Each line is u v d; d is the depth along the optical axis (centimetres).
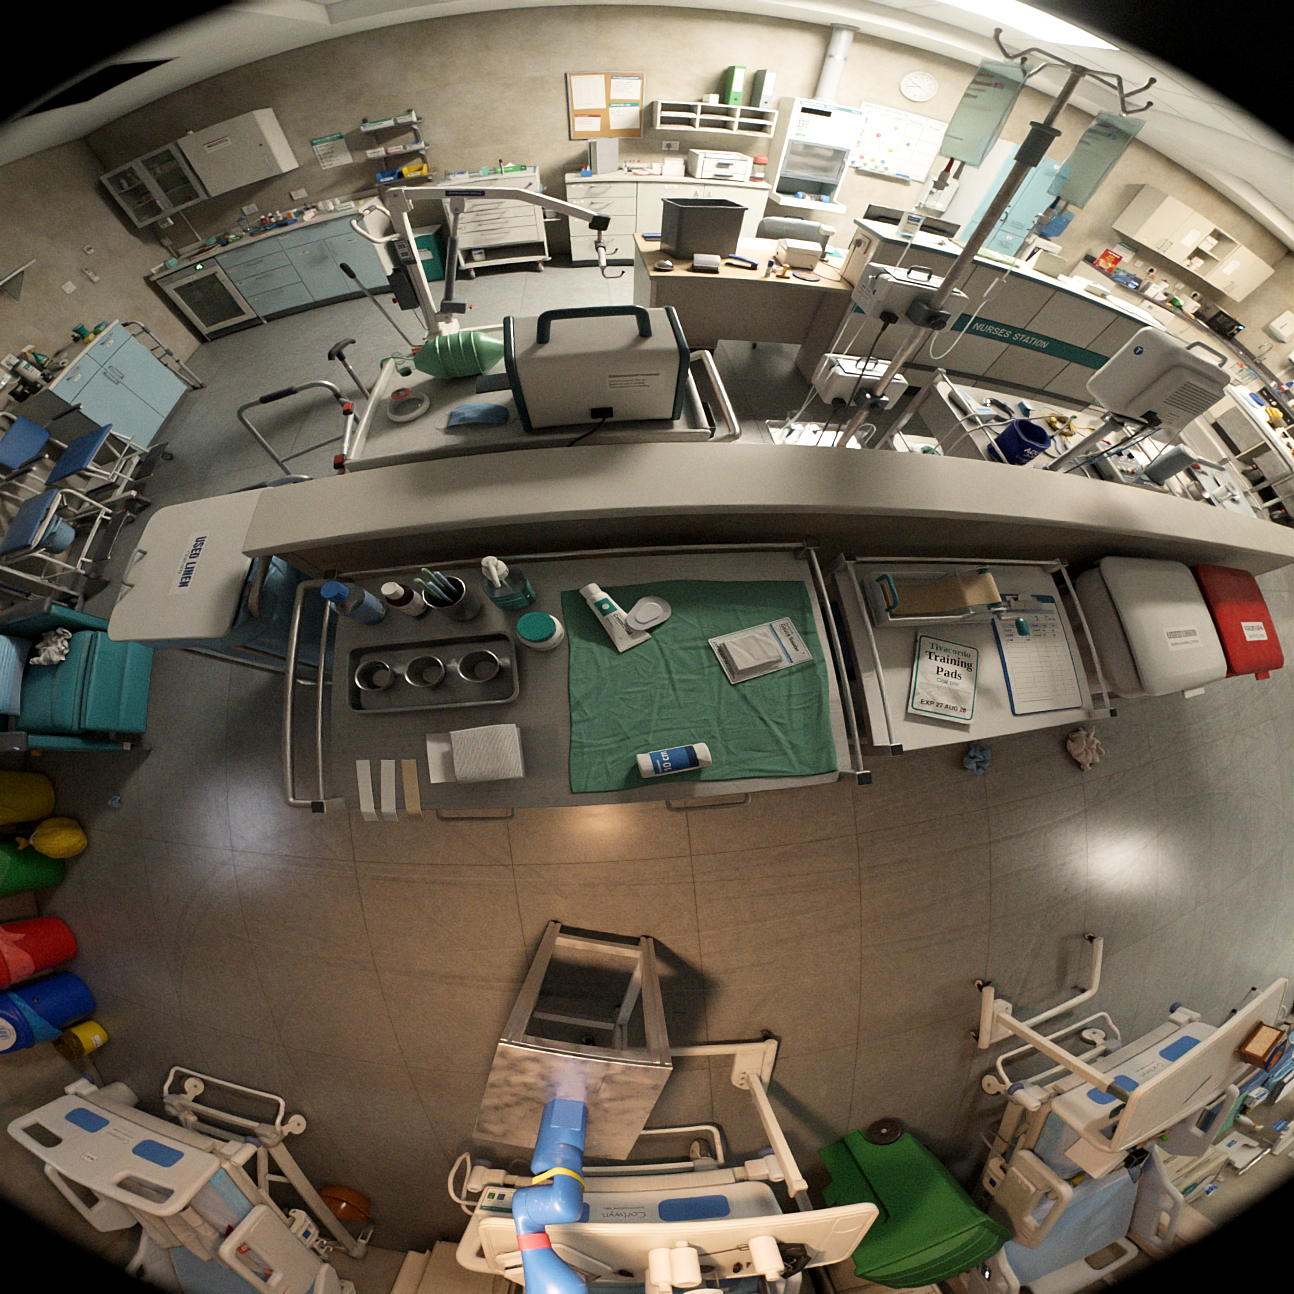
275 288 207.1
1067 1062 70.7
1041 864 140.8
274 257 177.6
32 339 99.9
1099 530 72.6
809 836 146.3
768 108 106.8
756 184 166.5
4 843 103.3
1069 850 142.0
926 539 87.0
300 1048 112.5
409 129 115.6
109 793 140.7
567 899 139.2
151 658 146.0
